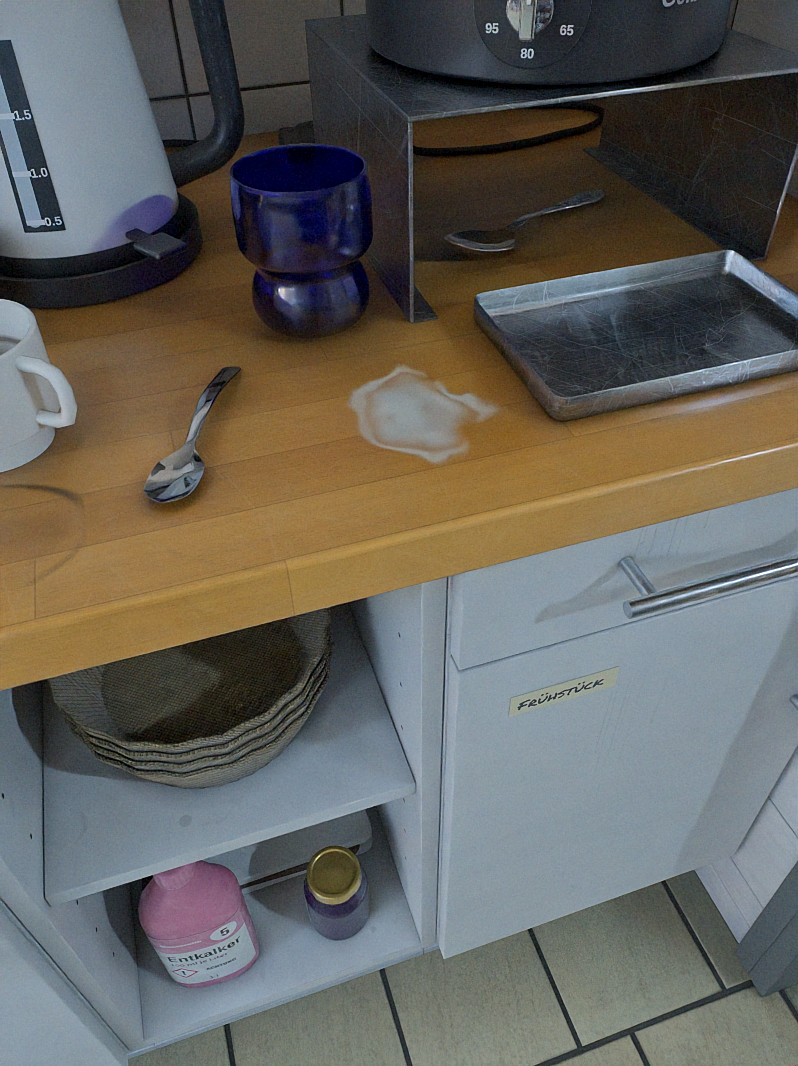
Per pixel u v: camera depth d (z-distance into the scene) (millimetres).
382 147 519
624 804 807
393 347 529
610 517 439
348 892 877
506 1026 1023
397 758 732
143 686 727
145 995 903
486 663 573
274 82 816
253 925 911
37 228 546
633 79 504
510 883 850
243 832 684
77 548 399
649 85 495
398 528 405
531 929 1108
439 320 553
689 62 505
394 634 654
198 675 734
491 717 619
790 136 557
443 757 676
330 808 699
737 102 597
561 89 492
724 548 567
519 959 1079
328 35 600
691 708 714
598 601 562
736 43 560
